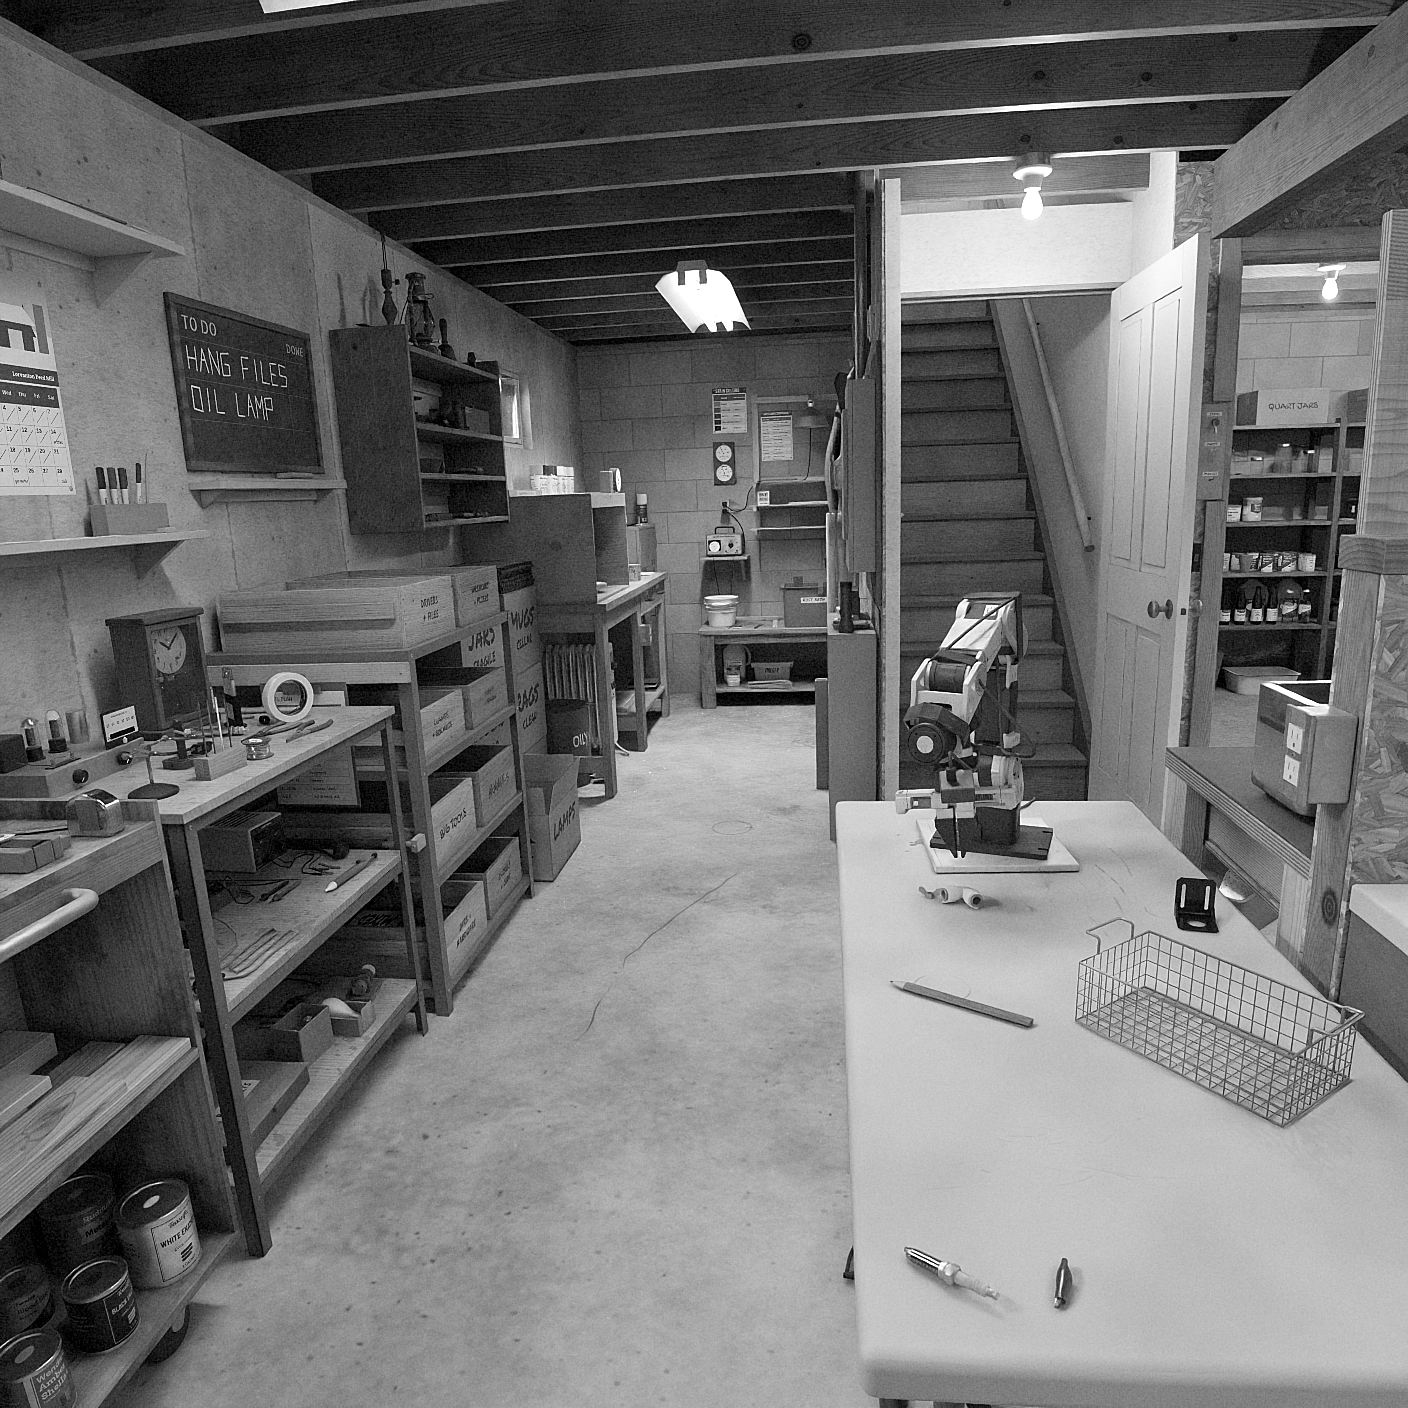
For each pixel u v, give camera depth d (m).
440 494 3.849
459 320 4.103
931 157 2.846
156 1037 1.472
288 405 2.754
